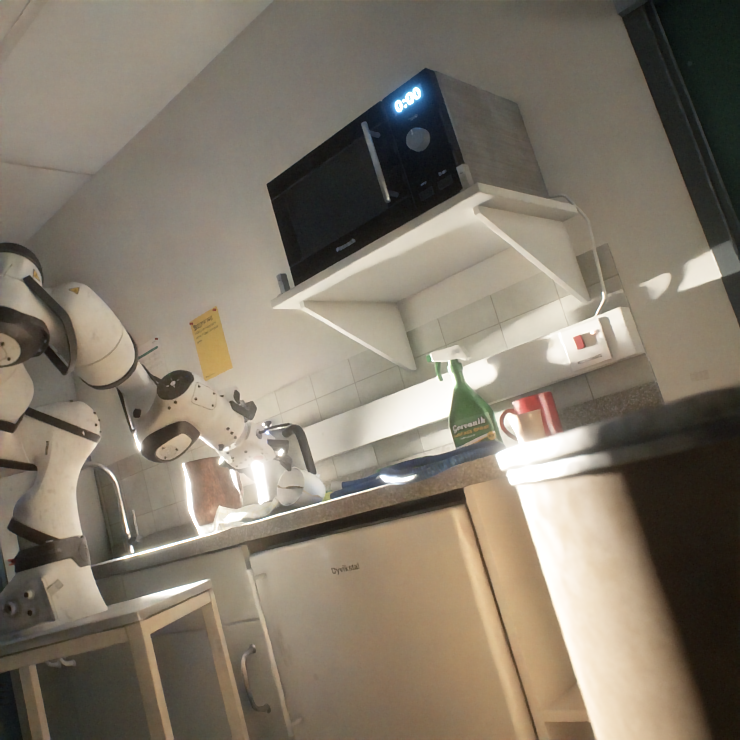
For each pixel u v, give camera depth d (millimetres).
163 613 1244
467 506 1362
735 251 1428
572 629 730
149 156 2669
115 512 2950
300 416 2231
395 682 1419
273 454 1553
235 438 1470
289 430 1910
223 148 2400
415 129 1449
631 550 618
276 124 2234
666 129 1497
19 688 2528
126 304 2823
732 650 559
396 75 1933
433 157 1450
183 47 2313
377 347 1852
